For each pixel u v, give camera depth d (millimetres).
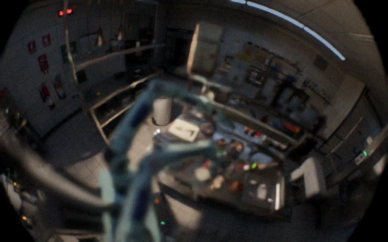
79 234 419
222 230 1055
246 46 2870
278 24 2026
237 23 2574
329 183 870
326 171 1076
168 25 3430
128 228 231
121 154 452
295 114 653
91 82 2143
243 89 736
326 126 2104
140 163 380
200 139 1127
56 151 1229
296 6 758
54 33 776
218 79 777
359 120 1006
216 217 1199
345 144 1527
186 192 1271
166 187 1444
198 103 726
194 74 767
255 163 951
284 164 1975
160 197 1120
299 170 861
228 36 2929
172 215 1161
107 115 1522
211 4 2458
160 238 364
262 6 1343
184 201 1334
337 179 733
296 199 797
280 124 1532
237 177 869
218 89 1140
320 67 1923
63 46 1066
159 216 951
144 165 376
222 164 684
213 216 1209
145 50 4460
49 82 1120
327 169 1075
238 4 1852
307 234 704
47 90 1077
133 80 1706
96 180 1223
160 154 446
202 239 951
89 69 1943
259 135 1262
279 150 1120
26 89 641
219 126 1233
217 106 1074
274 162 1020
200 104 737
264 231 987
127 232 220
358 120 1051
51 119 1367
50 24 593
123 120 494
